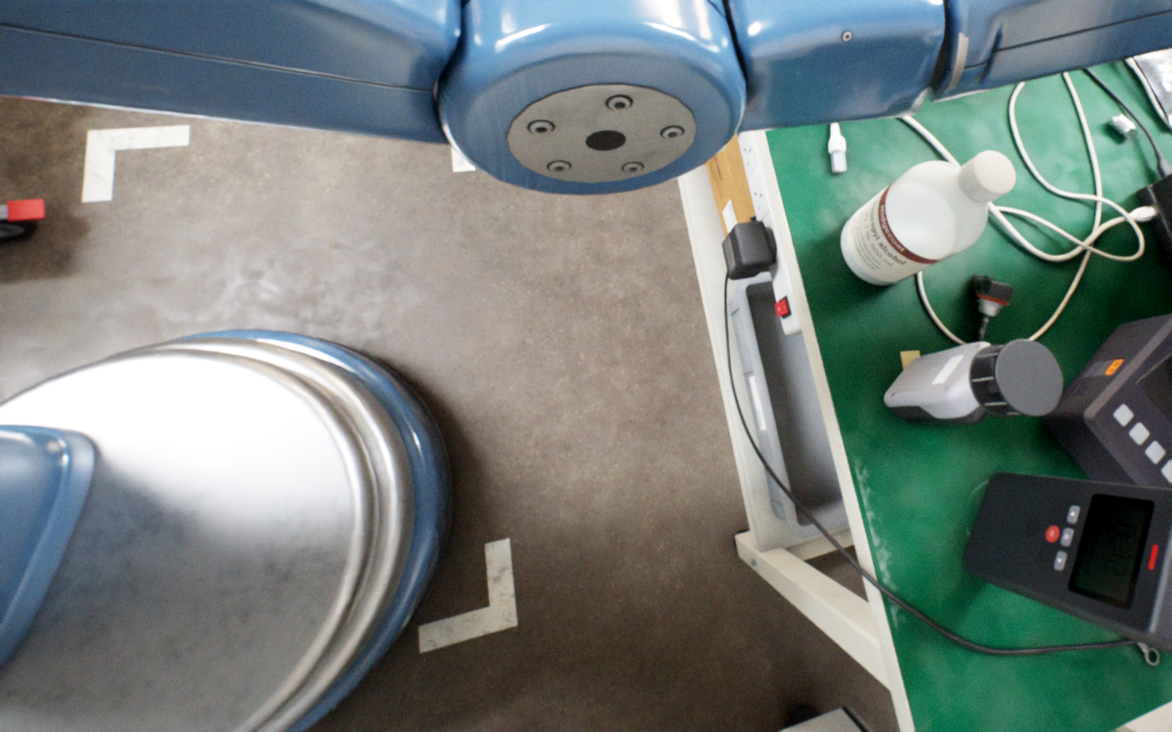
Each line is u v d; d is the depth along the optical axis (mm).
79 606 689
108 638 687
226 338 869
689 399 1196
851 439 488
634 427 1156
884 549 468
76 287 1011
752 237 559
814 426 1026
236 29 155
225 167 1122
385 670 957
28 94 162
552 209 1246
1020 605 480
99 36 149
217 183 1110
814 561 1161
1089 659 480
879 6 218
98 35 149
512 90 188
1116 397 485
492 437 1093
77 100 167
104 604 695
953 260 562
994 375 365
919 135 597
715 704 1050
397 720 942
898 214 434
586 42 177
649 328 1220
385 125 205
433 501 933
